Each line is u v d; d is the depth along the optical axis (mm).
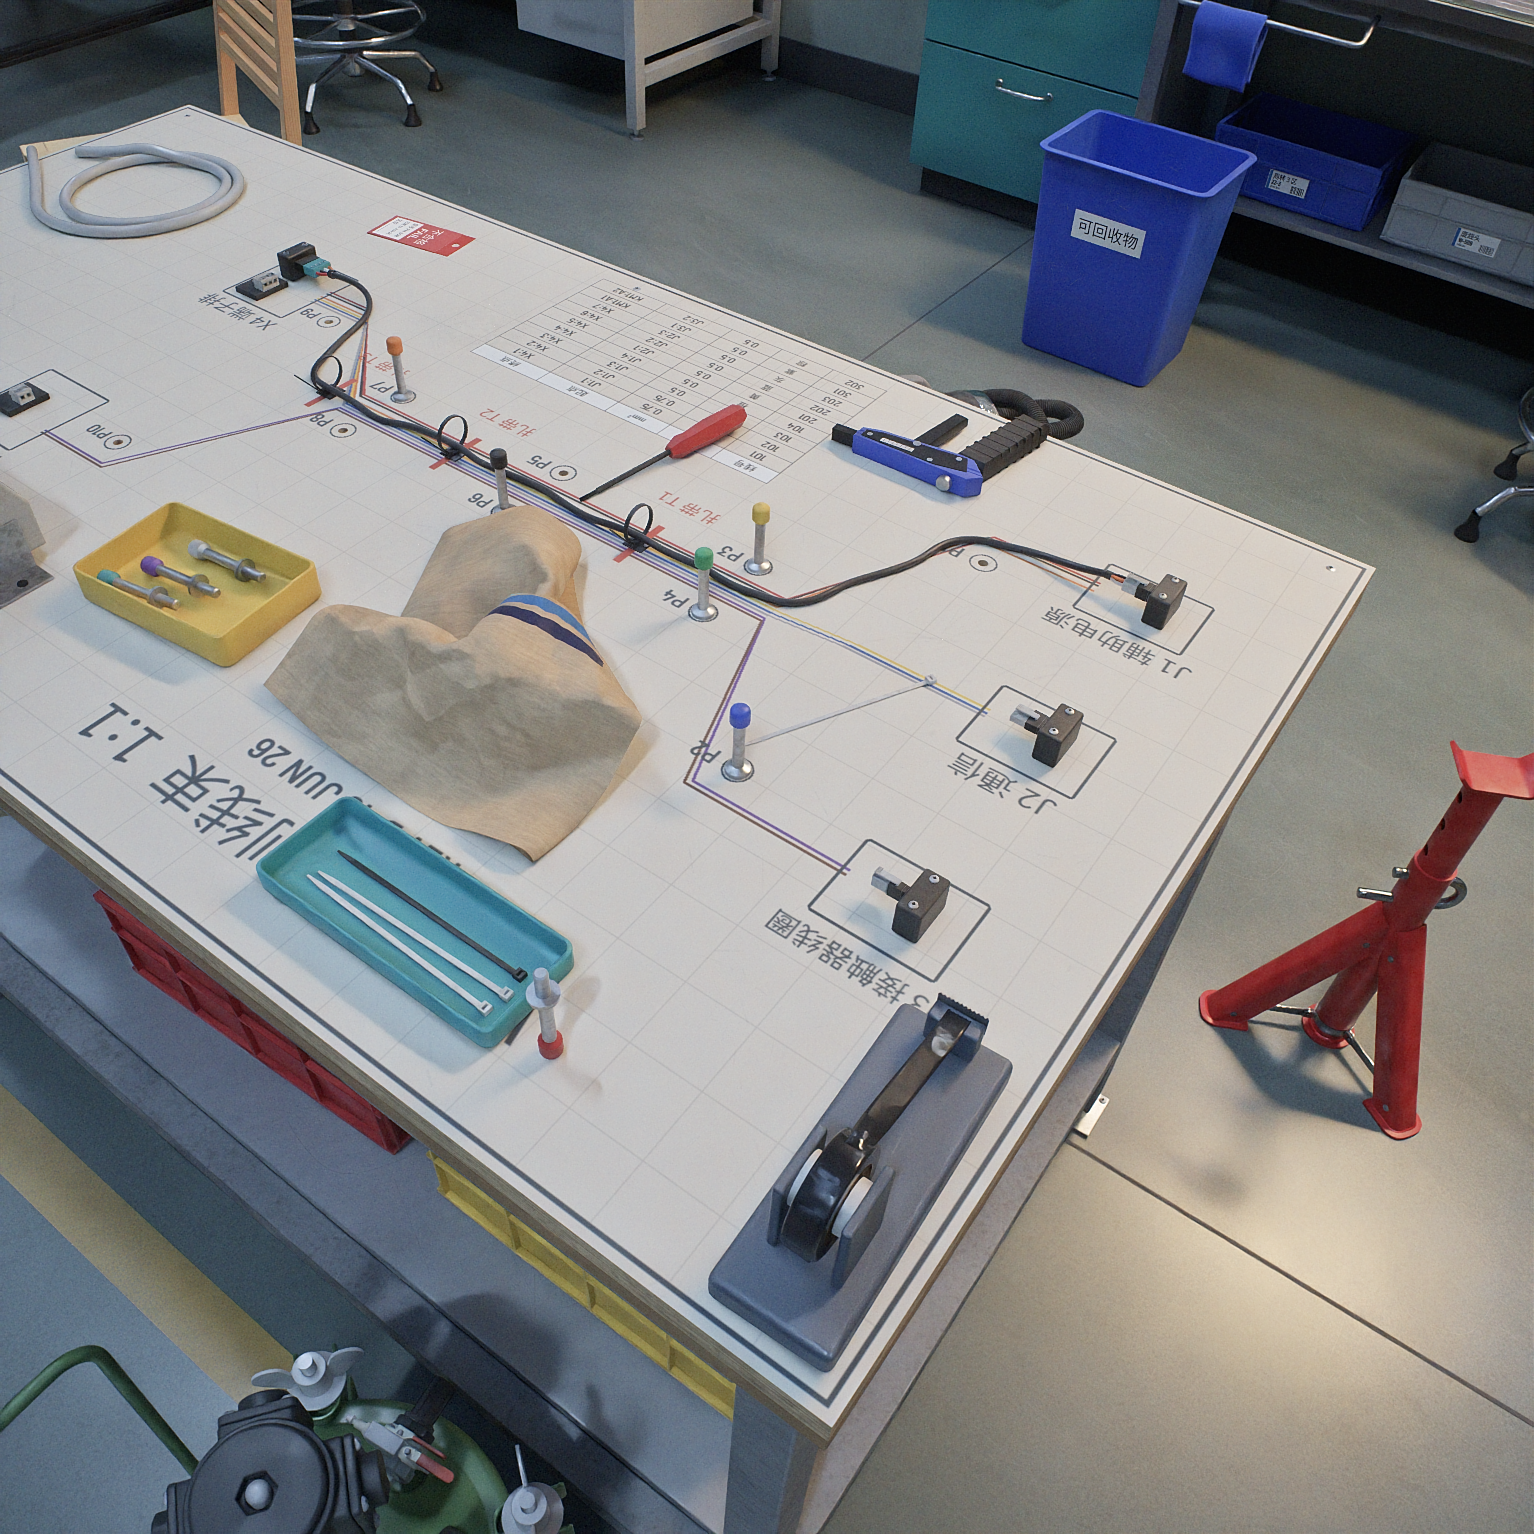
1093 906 791
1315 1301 1484
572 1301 1236
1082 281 2788
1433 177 3063
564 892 781
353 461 1078
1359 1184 1587
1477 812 1393
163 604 924
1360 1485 1348
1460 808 1406
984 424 1159
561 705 809
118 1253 1459
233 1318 1417
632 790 840
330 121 3715
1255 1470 1355
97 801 813
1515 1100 1676
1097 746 886
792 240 3295
